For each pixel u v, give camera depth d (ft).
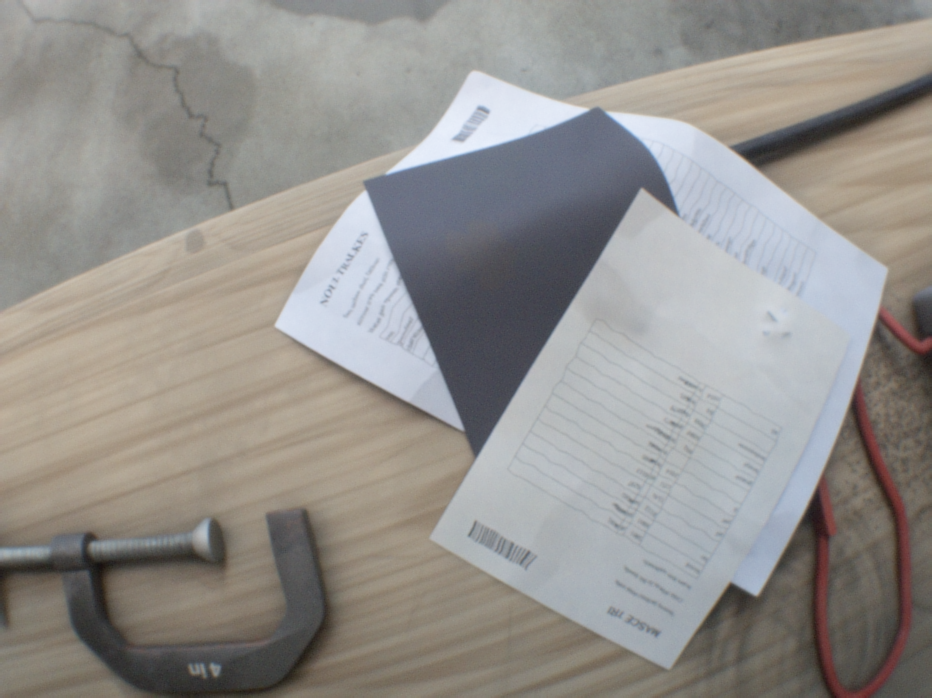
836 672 1.001
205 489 1.069
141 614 1.028
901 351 1.108
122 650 0.976
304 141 2.050
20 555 0.992
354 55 2.107
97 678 1.004
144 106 2.084
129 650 0.979
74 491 1.066
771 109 1.195
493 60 2.101
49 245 1.996
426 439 1.085
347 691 1.009
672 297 1.091
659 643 1.016
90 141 2.063
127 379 1.102
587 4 2.146
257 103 2.077
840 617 1.021
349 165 2.034
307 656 1.020
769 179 1.167
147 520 1.059
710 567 1.008
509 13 2.137
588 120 1.185
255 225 1.213
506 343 1.071
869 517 1.053
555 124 1.213
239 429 1.087
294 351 1.111
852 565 1.038
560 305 1.071
